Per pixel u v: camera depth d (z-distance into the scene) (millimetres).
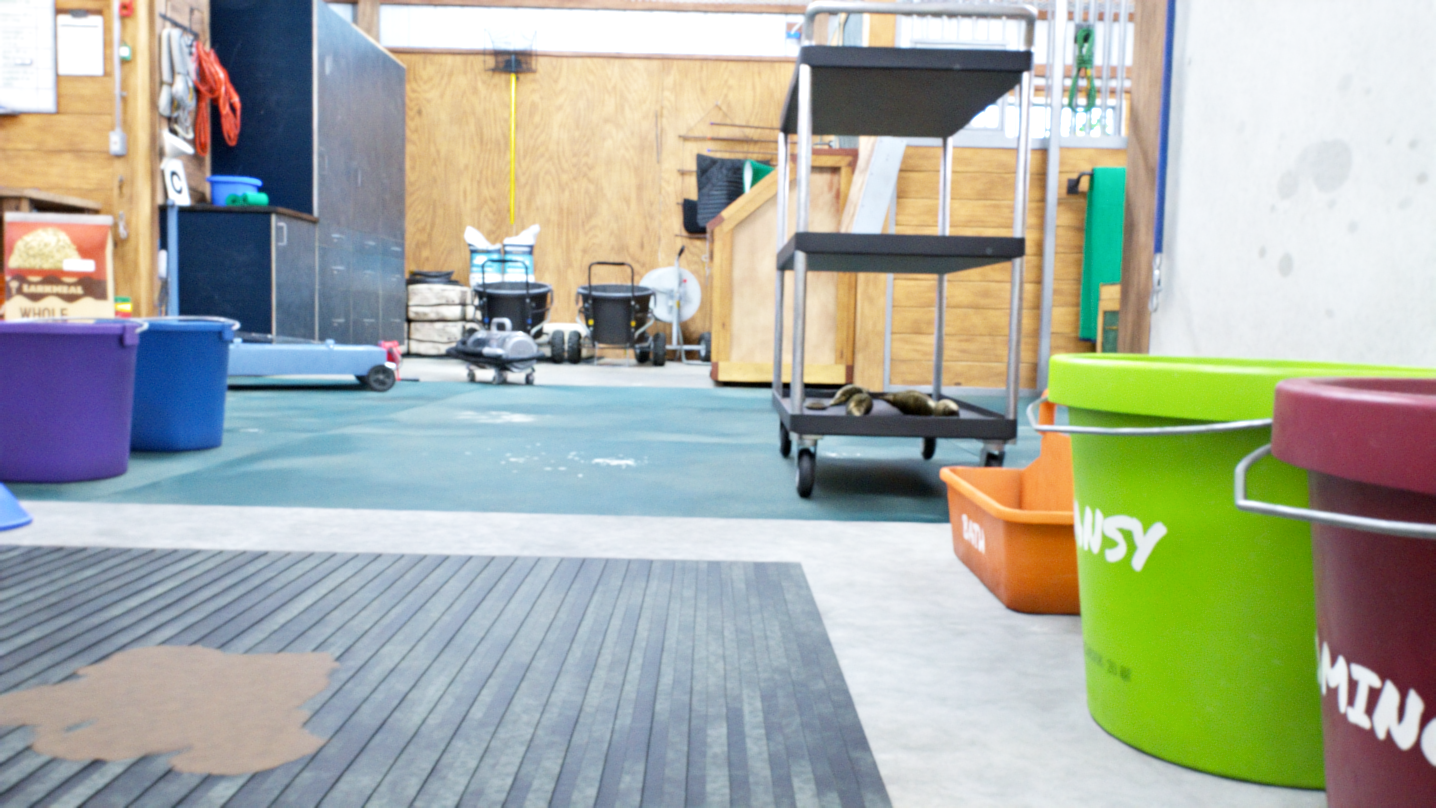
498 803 762
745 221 5579
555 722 917
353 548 1606
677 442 3087
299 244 5866
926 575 1522
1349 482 516
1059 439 1488
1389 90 1125
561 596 1329
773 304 5609
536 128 9046
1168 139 1654
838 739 894
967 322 5486
